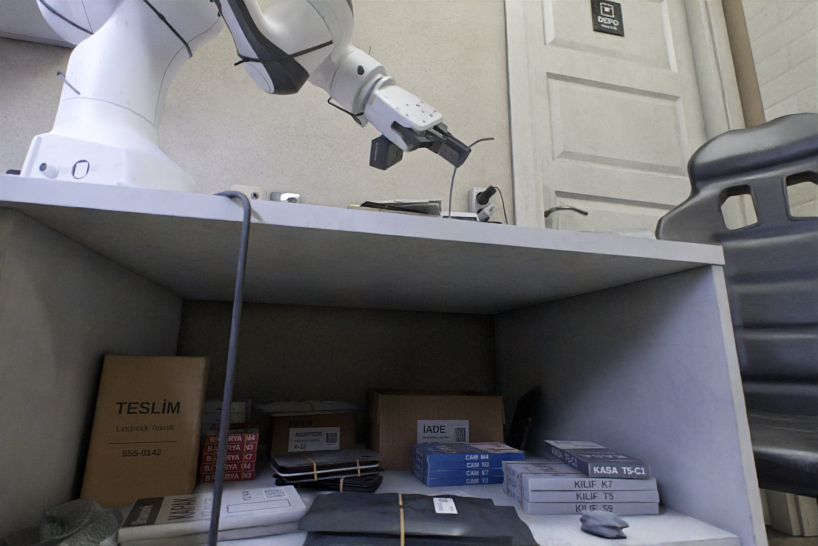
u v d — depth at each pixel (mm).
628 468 547
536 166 1270
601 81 1483
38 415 445
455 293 804
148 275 698
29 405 428
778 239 1007
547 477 542
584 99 1451
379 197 1138
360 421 1001
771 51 1430
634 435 635
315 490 608
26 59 1013
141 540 406
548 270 591
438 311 1091
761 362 956
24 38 1013
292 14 538
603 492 541
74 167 448
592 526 471
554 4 1518
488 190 1114
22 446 422
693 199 1131
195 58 1109
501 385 1055
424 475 654
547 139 1375
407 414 756
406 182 1166
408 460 739
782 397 925
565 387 805
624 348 666
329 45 582
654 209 1424
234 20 507
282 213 422
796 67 1353
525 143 1265
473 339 1109
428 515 421
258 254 540
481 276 643
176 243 497
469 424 773
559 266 566
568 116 1419
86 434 552
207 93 1095
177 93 1077
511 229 476
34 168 459
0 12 937
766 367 949
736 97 1515
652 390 608
